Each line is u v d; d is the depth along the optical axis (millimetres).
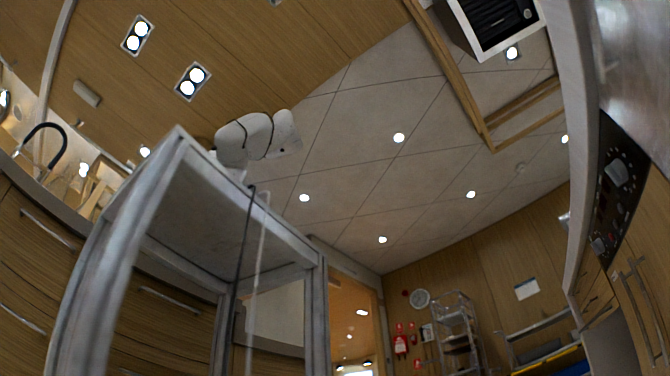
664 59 117
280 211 3097
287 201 2984
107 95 1734
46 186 2353
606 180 400
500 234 3407
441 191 3010
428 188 2963
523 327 2536
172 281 703
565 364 1926
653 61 137
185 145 405
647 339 251
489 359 2587
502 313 2816
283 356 963
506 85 2068
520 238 3169
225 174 475
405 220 3348
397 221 3351
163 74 1723
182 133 407
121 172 2328
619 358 715
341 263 3657
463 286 3380
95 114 1831
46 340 306
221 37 1604
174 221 561
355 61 1932
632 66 182
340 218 3242
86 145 2046
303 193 2910
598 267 604
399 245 3749
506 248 3242
